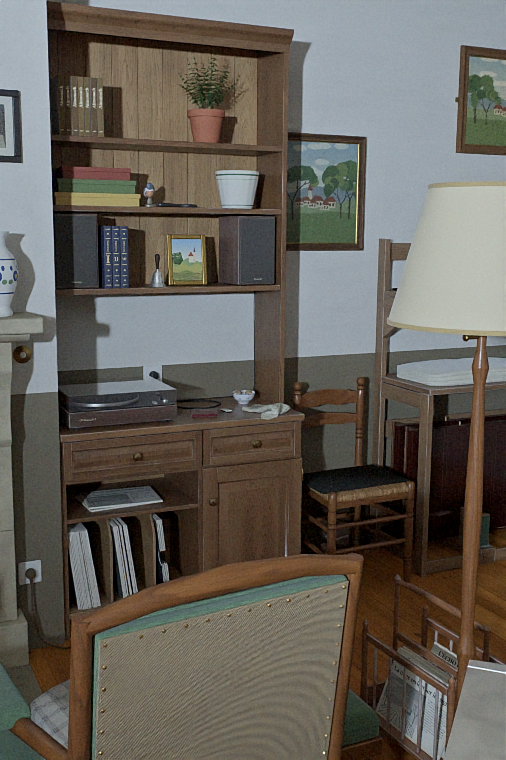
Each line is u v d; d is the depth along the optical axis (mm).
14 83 2951
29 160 3009
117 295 3670
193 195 3725
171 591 1420
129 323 3710
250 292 3920
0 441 2993
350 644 1670
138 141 3345
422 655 2648
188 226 3737
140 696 1449
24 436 3146
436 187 1887
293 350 4056
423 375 3963
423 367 4058
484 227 1799
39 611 3270
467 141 4267
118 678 1416
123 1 3498
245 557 3604
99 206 3321
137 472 3349
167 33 3313
